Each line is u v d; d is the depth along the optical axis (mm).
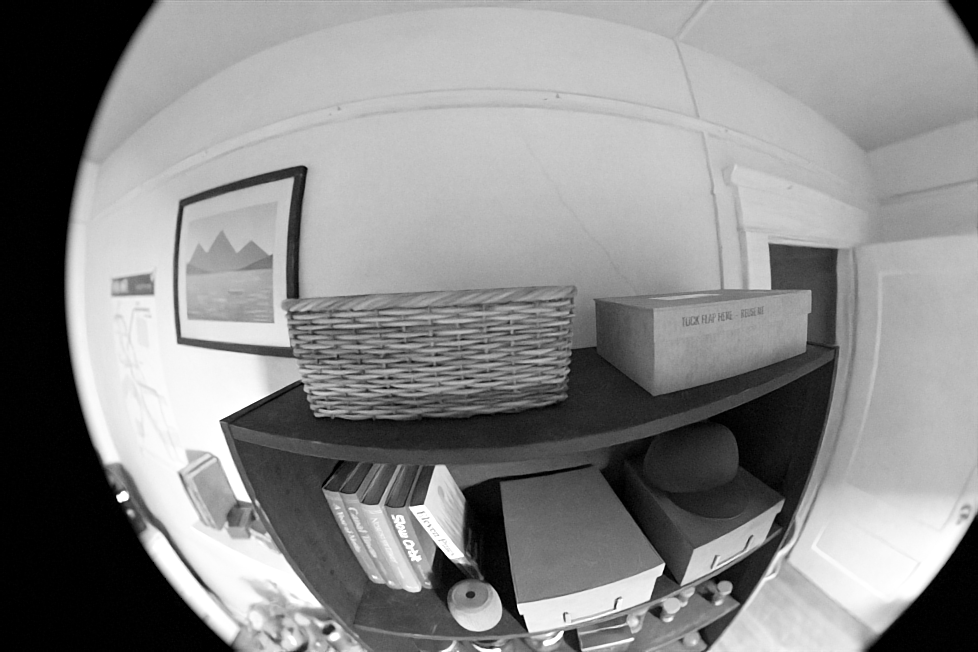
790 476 314
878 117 629
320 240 449
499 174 525
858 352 806
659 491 386
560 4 528
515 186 531
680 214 604
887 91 452
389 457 168
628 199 578
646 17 556
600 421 221
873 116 642
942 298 392
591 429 208
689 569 247
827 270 1427
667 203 598
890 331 645
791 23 416
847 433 778
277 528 136
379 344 203
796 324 296
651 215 588
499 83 525
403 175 486
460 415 229
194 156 323
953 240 327
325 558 181
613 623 294
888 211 898
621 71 586
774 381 244
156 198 287
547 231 542
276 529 134
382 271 478
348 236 463
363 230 470
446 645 211
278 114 411
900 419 512
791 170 717
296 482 201
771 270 1975
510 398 236
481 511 459
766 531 275
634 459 498
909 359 530
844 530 570
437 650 195
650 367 269
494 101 512
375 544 241
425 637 162
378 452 167
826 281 1446
